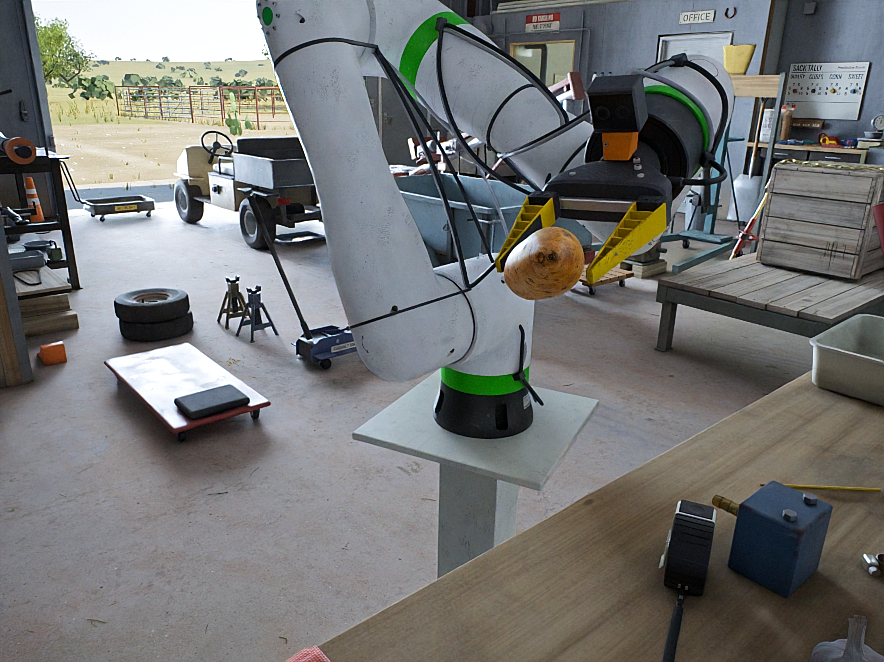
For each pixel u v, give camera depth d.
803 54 7.321
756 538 0.642
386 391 3.228
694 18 7.725
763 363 3.660
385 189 0.824
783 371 3.557
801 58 7.343
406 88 0.947
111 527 2.192
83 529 2.179
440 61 0.875
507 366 0.968
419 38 0.896
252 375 3.380
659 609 0.618
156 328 3.771
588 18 8.784
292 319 4.220
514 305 0.935
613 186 0.569
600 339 3.975
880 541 0.719
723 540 0.716
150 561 2.038
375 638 0.579
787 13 7.358
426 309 0.820
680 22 7.855
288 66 0.811
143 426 2.850
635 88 0.552
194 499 2.350
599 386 3.329
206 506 2.312
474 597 0.628
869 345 1.232
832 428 0.966
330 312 4.368
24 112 6.871
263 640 1.753
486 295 0.895
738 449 0.903
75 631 1.770
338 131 0.810
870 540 0.721
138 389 2.973
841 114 7.146
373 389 3.247
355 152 0.814
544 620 0.602
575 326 4.191
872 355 1.229
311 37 0.801
